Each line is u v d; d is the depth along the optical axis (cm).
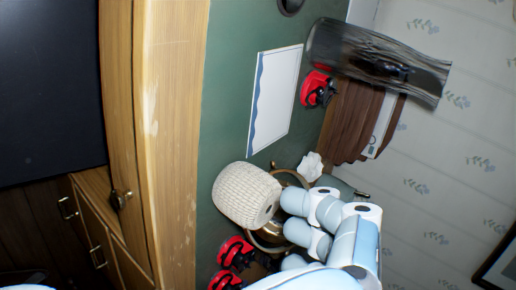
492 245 61.3
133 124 29.8
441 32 58.3
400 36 65.1
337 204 18.7
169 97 25.5
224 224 43.6
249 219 33.1
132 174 34.0
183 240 36.5
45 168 44.4
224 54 28.8
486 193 60.3
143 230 38.0
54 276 100.9
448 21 56.3
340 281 9.4
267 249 44.1
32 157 41.6
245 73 32.8
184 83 26.3
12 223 79.0
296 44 39.1
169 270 36.6
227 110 33.0
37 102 39.3
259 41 32.4
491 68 52.9
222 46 28.0
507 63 50.0
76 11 38.8
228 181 34.6
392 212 80.0
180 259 37.8
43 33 35.9
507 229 57.7
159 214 30.7
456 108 61.0
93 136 50.9
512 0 44.7
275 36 34.4
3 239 76.9
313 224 20.9
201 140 31.4
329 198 19.8
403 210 77.5
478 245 64.1
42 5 33.9
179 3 22.0
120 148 34.2
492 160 57.7
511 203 56.0
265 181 34.4
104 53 30.2
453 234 68.7
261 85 36.1
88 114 48.3
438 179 68.5
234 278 50.7
